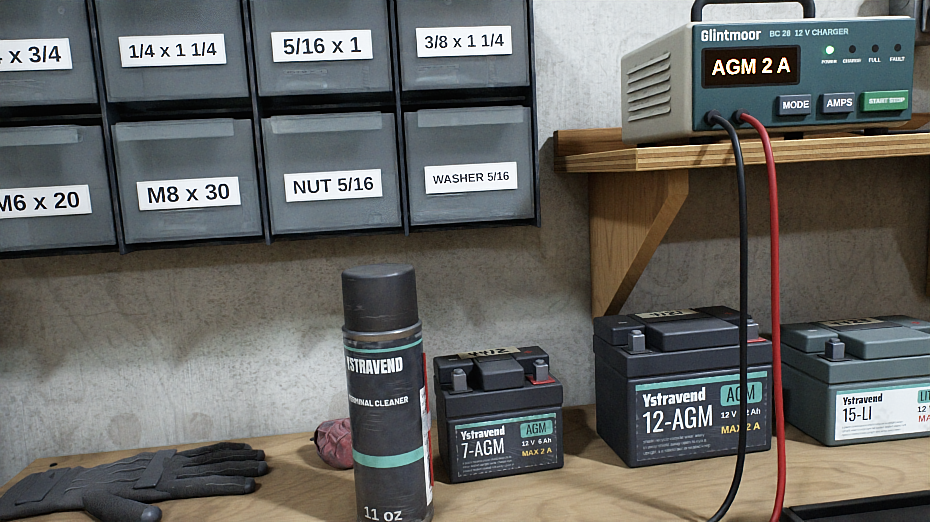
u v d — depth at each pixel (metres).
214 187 0.577
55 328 0.680
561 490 0.561
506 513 0.528
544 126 0.715
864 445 0.615
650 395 0.585
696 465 0.593
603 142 0.703
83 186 0.563
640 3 0.710
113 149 0.569
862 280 0.788
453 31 0.584
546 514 0.523
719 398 0.596
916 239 0.789
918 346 0.608
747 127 0.504
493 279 0.731
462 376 0.579
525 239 0.729
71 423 0.695
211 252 0.689
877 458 0.588
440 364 0.605
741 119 0.495
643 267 0.620
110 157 0.564
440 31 0.583
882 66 0.510
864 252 0.783
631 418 0.585
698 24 0.489
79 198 0.564
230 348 0.705
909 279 0.795
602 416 0.651
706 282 0.763
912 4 0.706
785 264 0.772
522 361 0.614
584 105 0.717
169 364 0.699
